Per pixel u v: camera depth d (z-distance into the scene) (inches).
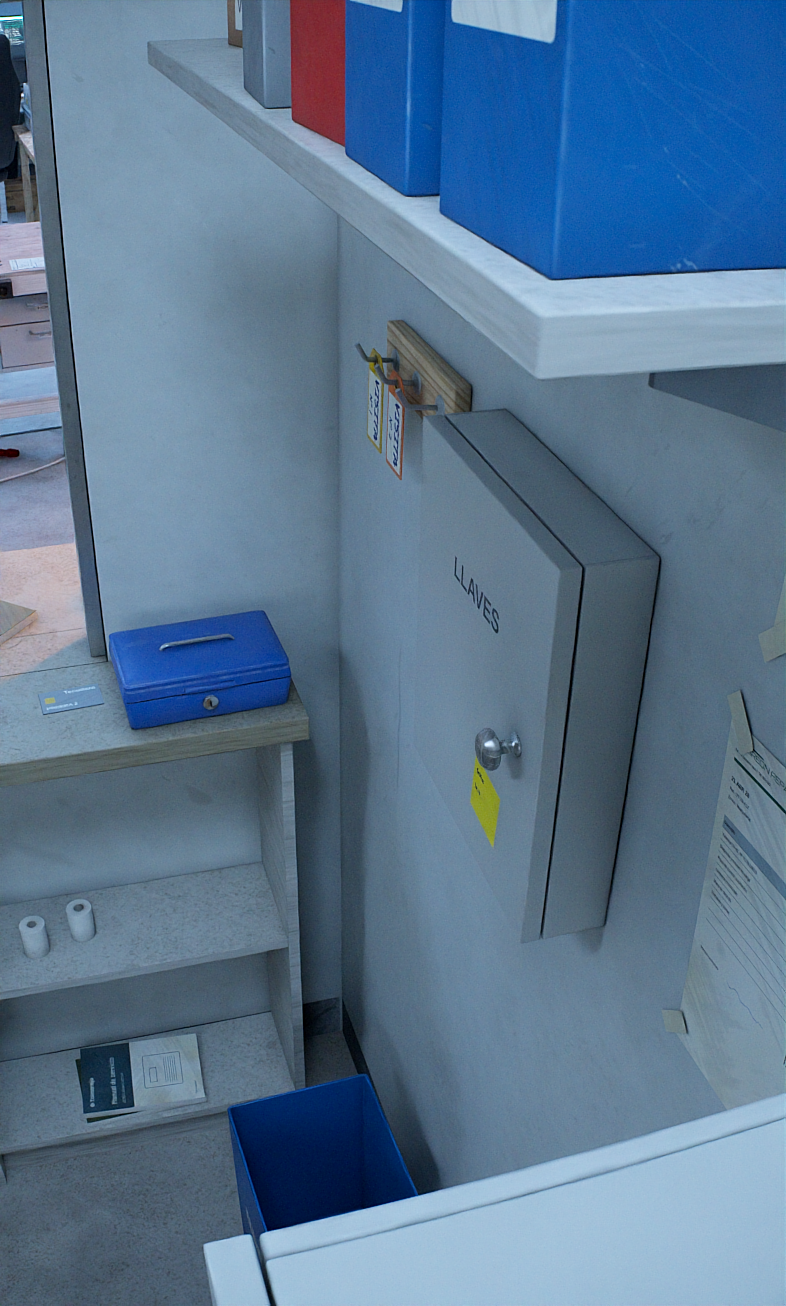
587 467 38.37
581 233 14.97
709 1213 17.28
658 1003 38.63
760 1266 16.49
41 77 55.17
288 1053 84.99
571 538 35.32
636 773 38.08
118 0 53.85
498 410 43.81
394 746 66.36
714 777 33.34
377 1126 72.57
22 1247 77.23
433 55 18.24
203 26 55.56
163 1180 82.31
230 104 30.05
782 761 29.90
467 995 59.56
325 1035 93.89
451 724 45.19
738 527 30.39
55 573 80.57
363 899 79.64
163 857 80.47
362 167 21.54
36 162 57.16
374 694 68.99
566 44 13.70
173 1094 82.74
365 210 20.14
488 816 42.49
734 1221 17.15
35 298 164.84
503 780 40.54
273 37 26.97
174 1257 77.20
